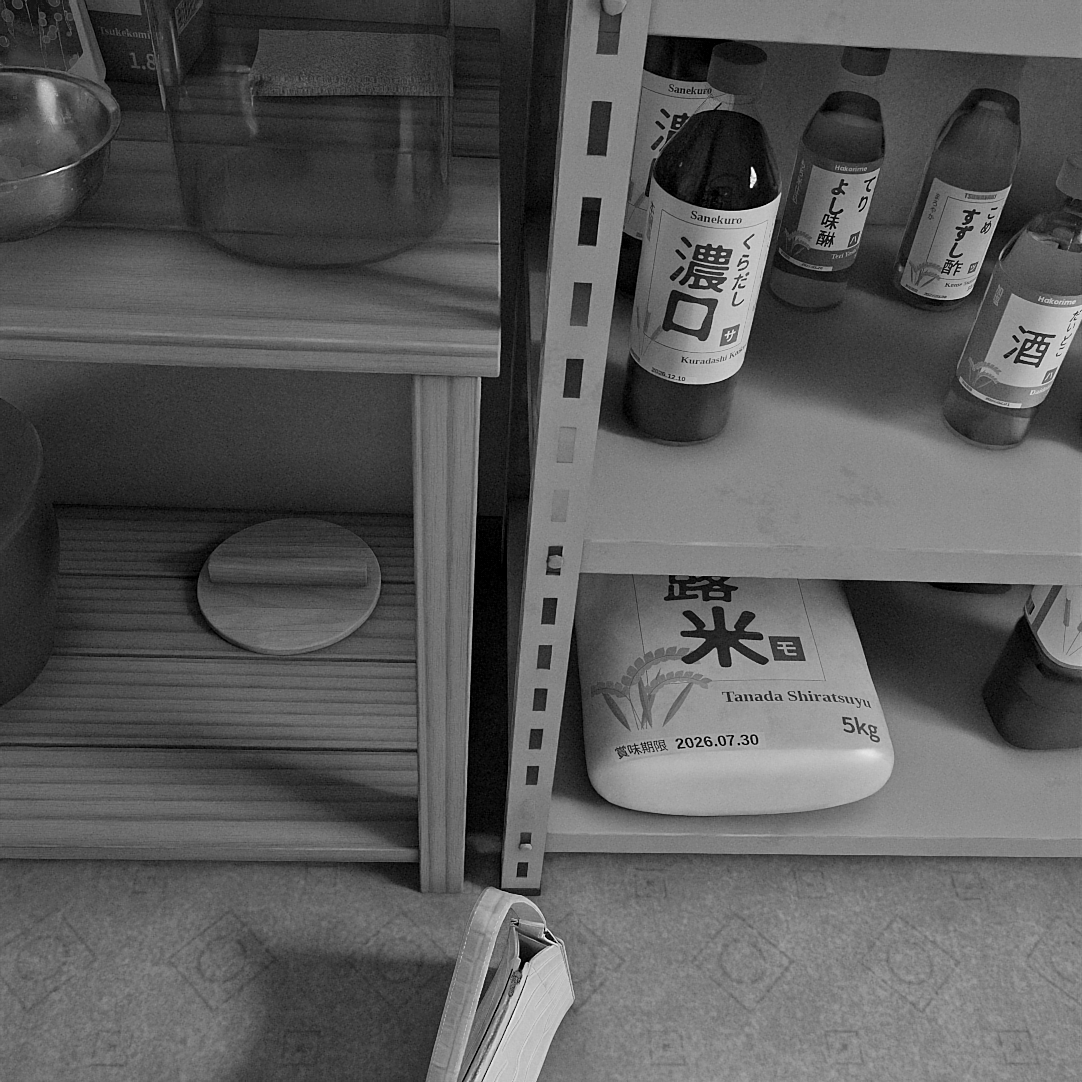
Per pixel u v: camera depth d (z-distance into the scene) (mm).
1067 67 1006
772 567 798
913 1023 1032
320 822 1055
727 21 541
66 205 665
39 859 1087
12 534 989
